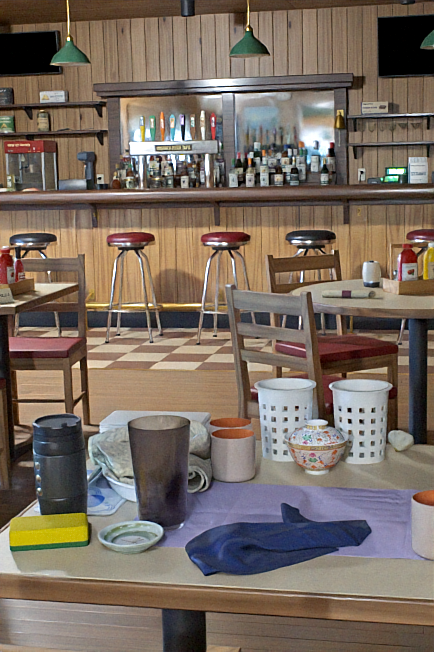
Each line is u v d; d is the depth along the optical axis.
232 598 1.418
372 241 8.113
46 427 1.639
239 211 8.289
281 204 8.196
